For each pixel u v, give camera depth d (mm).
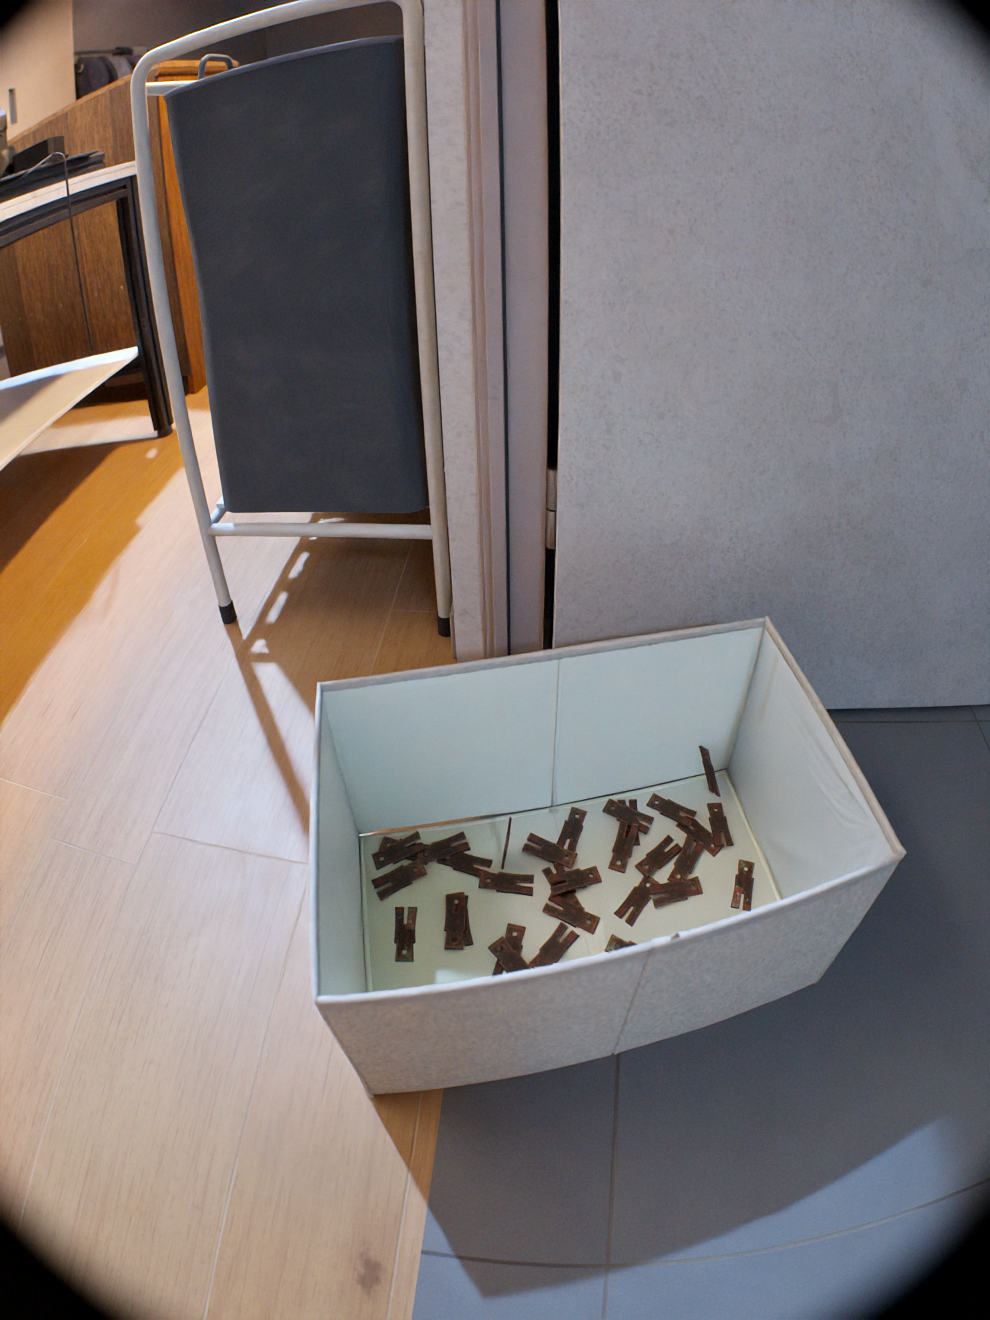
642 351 586
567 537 707
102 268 1603
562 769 707
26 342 1768
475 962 604
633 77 439
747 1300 331
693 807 730
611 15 406
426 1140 473
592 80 445
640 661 640
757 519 673
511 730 660
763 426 614
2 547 1247
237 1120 472
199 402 1776
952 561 671
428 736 645
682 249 526
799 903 419
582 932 625
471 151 537
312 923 417
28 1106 428
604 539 704
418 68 546
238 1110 480
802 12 371
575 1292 362
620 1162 451
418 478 874
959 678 772
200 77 643
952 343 525
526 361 650
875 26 358
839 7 357
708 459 641
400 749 650
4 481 1541
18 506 1399
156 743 818
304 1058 527
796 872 600
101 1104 455
